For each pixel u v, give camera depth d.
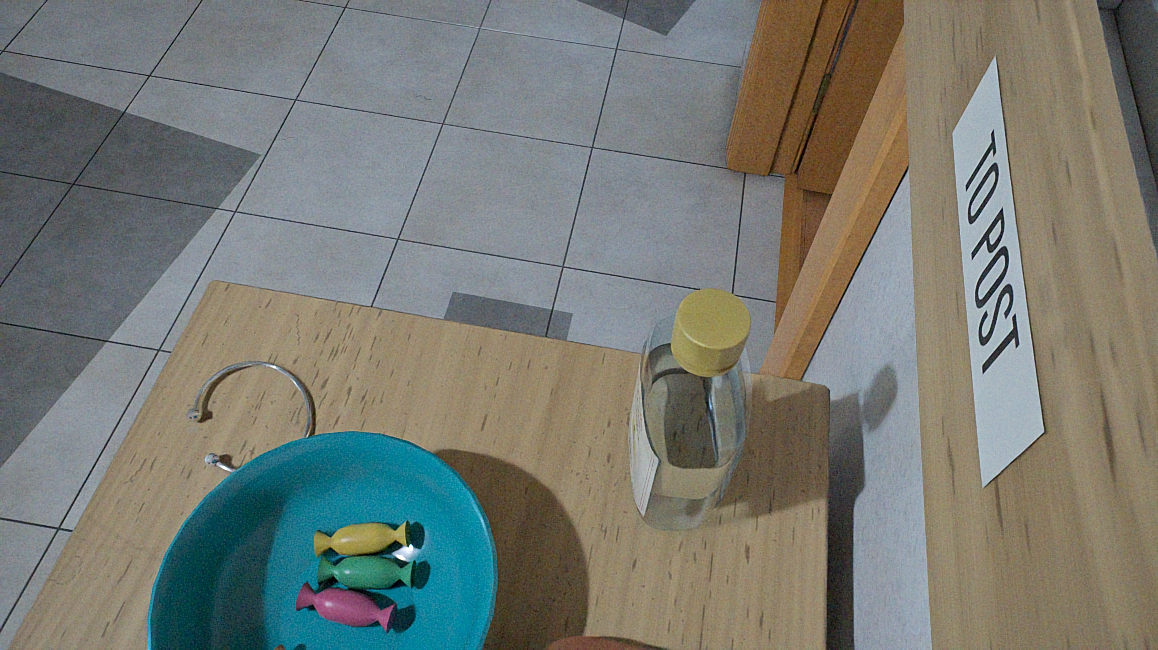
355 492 0.421
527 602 0.412
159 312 1.568
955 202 0.190
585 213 1.739
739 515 0.440
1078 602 0.116
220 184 1.745
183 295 1.591
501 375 0.481
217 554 0.392
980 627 0.143
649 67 1.995
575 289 1.632
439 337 0.494
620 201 1.761
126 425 1.442
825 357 0.607
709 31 2.075
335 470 0.415
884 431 0.440
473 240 1.689
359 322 0.498
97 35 1.979
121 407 1.460
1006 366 0.149
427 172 1.786
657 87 1.958
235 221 1.693
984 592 0.144
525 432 0.462
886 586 0.399
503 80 1.952
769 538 0.434
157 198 1.720
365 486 0.421
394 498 0.420
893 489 0.411
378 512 0.420
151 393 0.467
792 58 1.565
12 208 1.690
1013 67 0.171
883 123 0.479
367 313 0.501
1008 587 0.136
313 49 1.985
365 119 1.865
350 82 1.928
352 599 0.390
